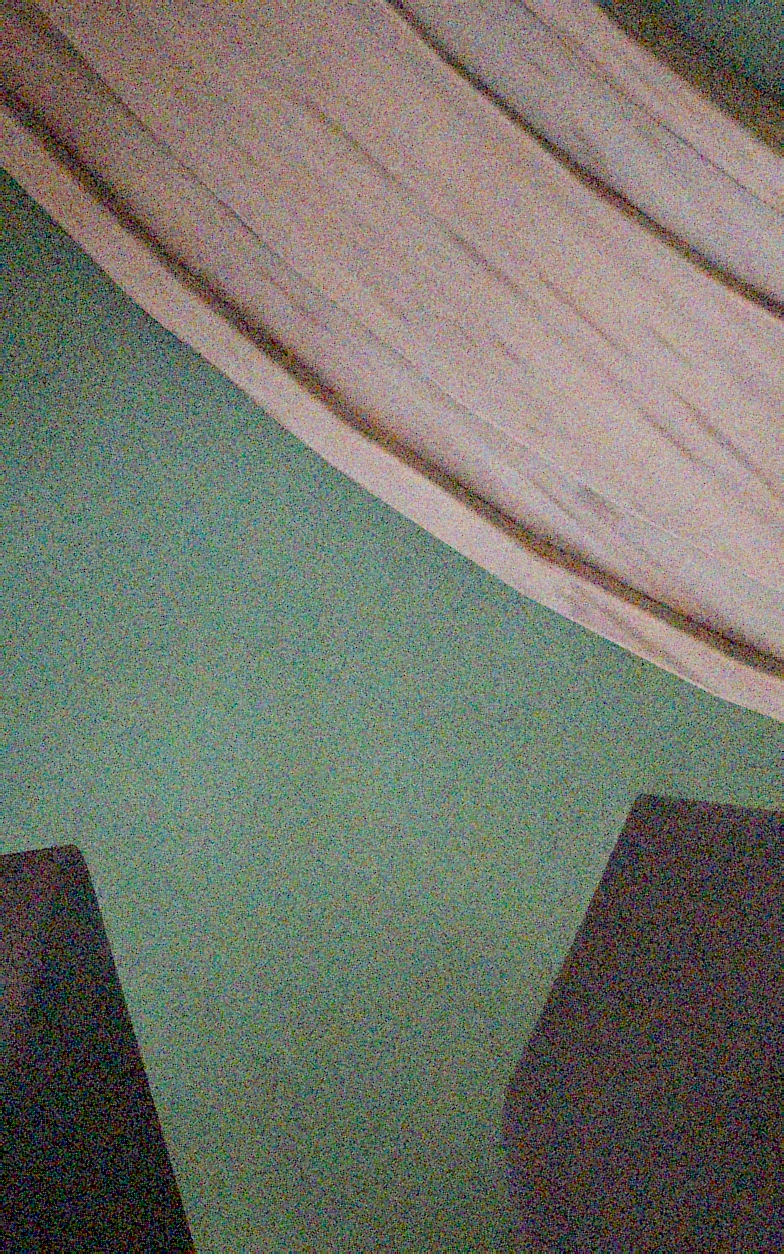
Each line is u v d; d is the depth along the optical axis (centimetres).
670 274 21.1
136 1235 15.0
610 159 20.9
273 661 24.0
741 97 21.0
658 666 24.3
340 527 23.4
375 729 24.5
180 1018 26.0
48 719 24.2
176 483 23.1
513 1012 26.2
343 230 20.7
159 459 23.0
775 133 20.9
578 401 21.6
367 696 24.3
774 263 21.4
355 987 25.9
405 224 20.7
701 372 21.5
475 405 21.5
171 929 25.4
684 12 21.3
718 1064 11.9
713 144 20.5
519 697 24.4
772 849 13.2
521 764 24.8
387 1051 26.3
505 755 24.7
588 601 22.5
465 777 24.8
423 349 21.2
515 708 24.4
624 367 21.4
